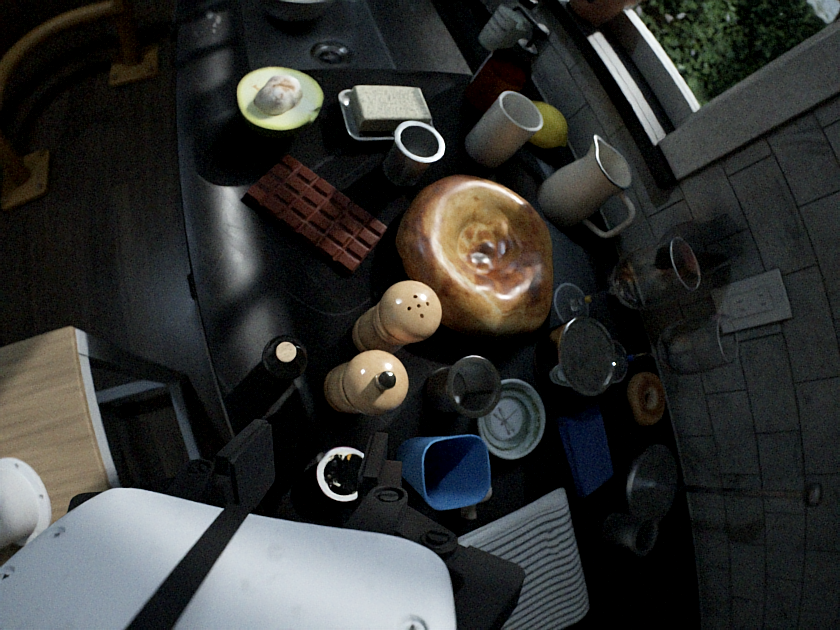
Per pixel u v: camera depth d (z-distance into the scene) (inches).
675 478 21.65
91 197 39.68
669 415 23.15
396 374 10.85
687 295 20.33
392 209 17.78
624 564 19.03
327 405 14.66
